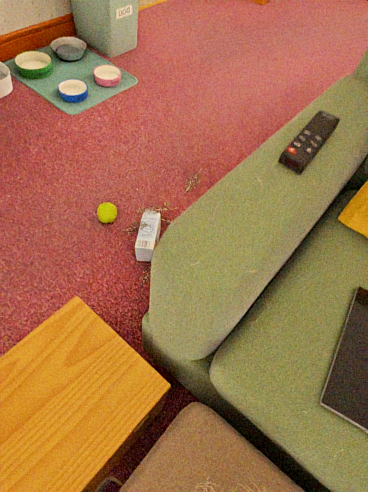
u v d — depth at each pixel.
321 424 0.514
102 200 1.241
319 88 1.873
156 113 1.566
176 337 0.599
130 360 0.680
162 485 0.488
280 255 0.525
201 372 0.664
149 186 1.307
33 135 1.387
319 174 0.573
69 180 1.275
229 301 0.460
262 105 1.709
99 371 0.661
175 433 0.533
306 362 0.566
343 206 0.790
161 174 1.351
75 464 0.573
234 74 1.843
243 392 0.541
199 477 0.498
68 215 1.186
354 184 0.892
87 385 0.644
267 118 1.652
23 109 1.470
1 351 0.910
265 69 1.915
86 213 1.200
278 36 2.173
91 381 0.649
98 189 1.268
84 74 1.670
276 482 0.510
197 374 0.680
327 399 0.525
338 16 2.485
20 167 1.282
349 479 0.488
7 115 1.436
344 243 0.717
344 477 0.491
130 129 1.481
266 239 0.484
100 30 1.689
